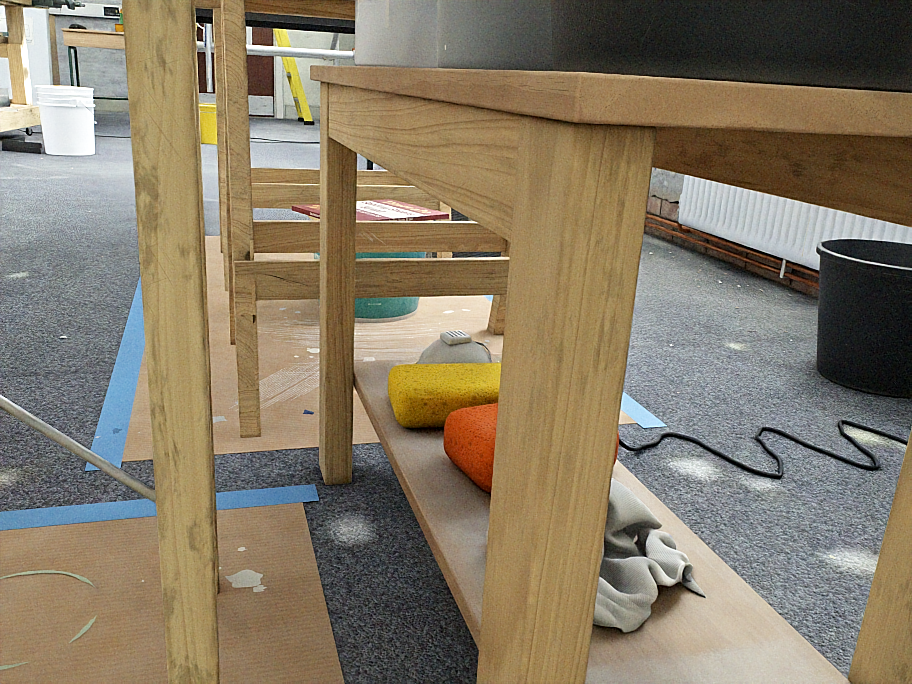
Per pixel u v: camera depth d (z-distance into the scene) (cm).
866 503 115.8
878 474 125.1
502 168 40.7
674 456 127.1
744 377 164.4
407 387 92.2
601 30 41.8
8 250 233.3
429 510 76.1
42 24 648.8
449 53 68.7
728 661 58.2
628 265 34.8
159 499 33.2
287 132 714.4
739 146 69.4
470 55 66.4
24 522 98.7
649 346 180.6
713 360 173.7
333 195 99.5
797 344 188.5
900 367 155.1
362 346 169.2
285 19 256.7
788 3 36.9
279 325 179.7
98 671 75.6
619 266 34.7
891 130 34.1
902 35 38.4
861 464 126.7
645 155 33.4
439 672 78.1
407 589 90.4
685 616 62.9
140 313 182.3
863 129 33.7
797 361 176.3
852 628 88.2
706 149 73.9
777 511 112.1
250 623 83.3
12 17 526.6
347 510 105.9
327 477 111.5
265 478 112.9
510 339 40.0
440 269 132.3
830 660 83.0
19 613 82.7
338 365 106.8
